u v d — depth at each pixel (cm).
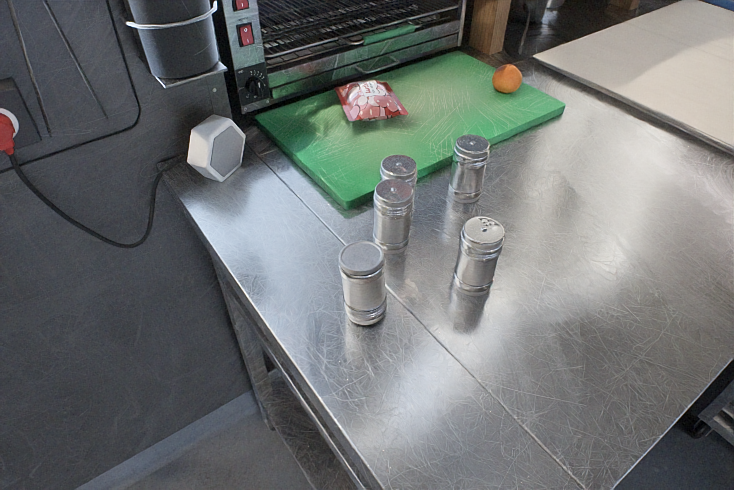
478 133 86.1
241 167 81.8
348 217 72.7
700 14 134.0
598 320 59.1
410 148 82.6
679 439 138.2
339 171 77.9
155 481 130.6
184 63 63.9
